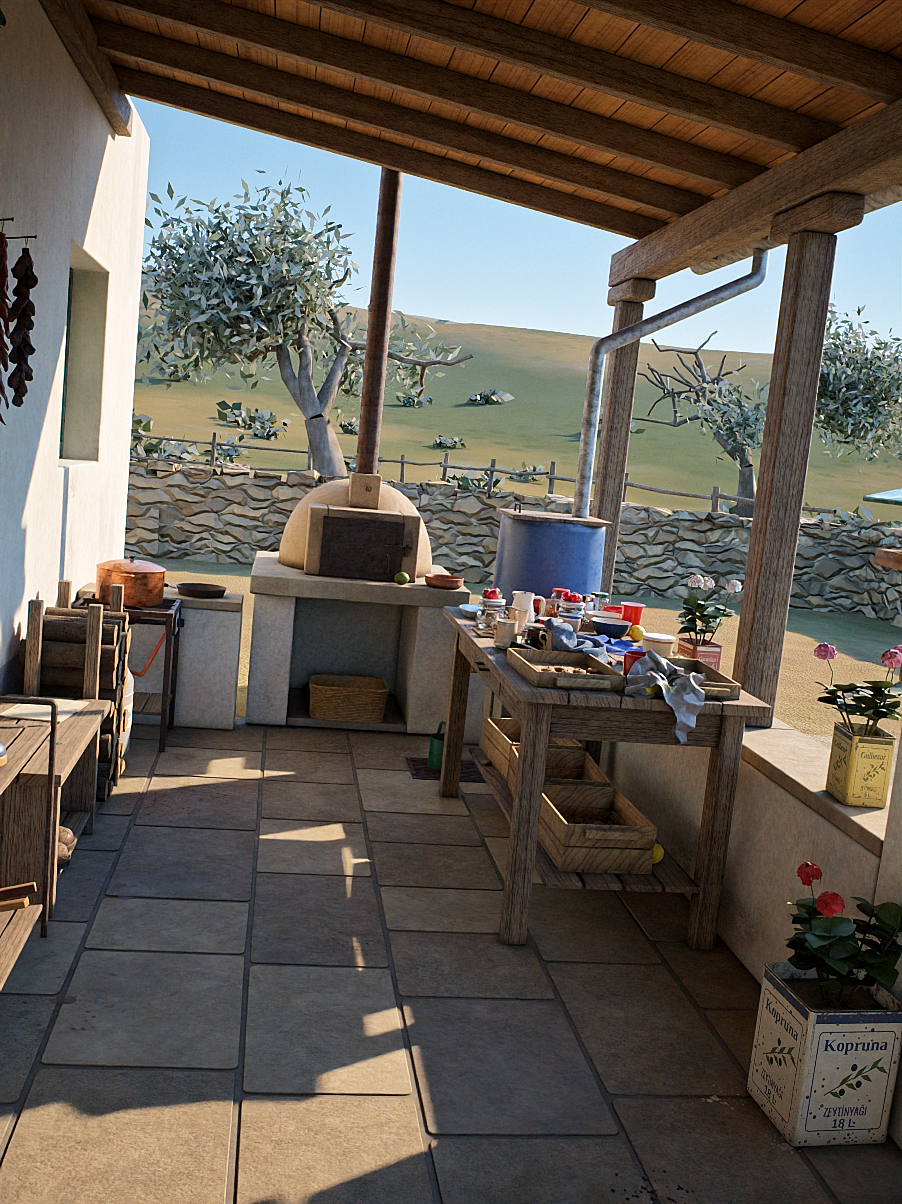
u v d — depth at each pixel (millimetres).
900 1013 2510
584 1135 2492
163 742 5045
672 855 4084
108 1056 2610
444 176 5165
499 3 3335
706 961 3437
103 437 5737
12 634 4066
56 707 3081
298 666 6384
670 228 4868
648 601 12493
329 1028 2835
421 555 5906
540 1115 2546
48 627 4081
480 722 5691
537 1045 2850
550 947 3431
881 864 2710
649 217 5319
